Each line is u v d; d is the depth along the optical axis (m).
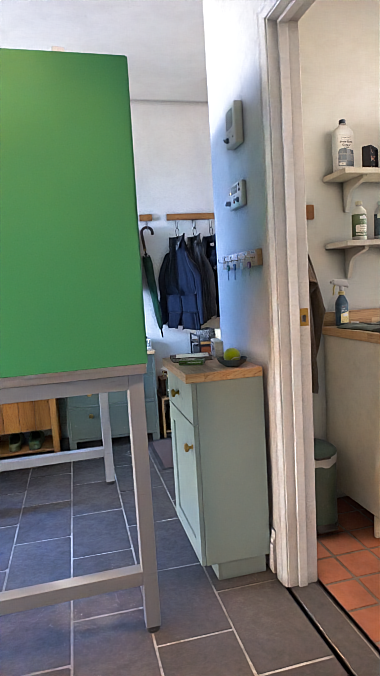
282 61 1.576
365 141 2.339
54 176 1.360
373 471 2.052
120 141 1.400
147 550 1.548
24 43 2.751
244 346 2.043
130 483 2.824
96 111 1.375
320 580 1.801
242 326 2.047
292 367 1.683
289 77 1.587
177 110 3.788
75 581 1.516
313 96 2.256
